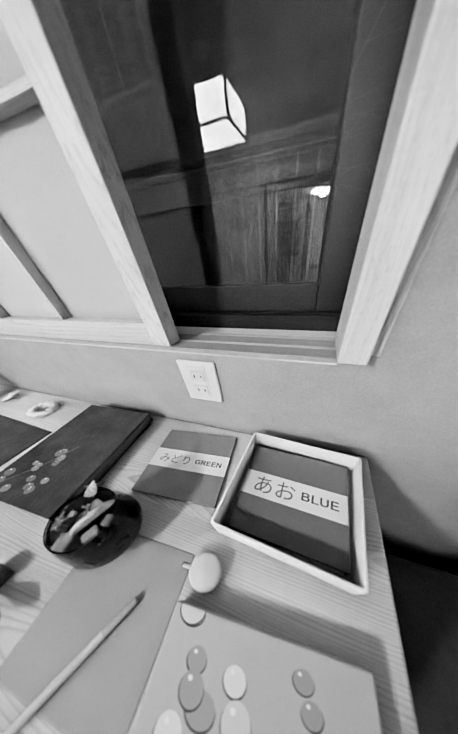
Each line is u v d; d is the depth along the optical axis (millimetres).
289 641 200
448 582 518
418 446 329
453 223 156
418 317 206
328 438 385
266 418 401
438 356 225
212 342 317
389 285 172
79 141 174
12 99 175
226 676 185
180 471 384
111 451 399
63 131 172
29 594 260
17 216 266
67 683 202
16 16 138
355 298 186
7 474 372
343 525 277
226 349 289
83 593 256
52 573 276
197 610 221
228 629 208
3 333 445
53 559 289
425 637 448
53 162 211
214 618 215
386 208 142
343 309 248
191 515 324
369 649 205
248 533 278
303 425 381
